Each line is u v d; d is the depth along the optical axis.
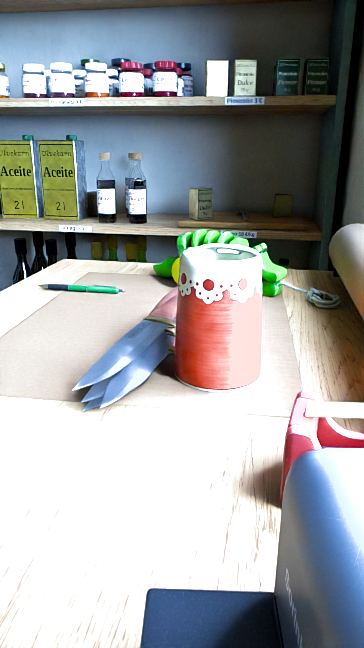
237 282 0.410
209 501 0.302
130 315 0.641
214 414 0.402
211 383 0.436
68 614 0.228
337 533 0.134
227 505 0.299
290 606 0.154
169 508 0.296
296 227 1.333
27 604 0.233
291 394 0.436
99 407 0.412
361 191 1.069
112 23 1.500
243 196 1.607
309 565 0.135
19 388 0.442
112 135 1.613
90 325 0.602
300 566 0.141
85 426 0.383
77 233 1.748
